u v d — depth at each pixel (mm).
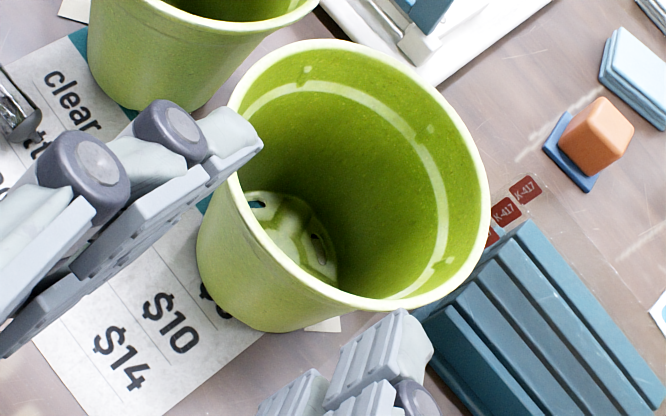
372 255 305
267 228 317
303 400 179
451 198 275
